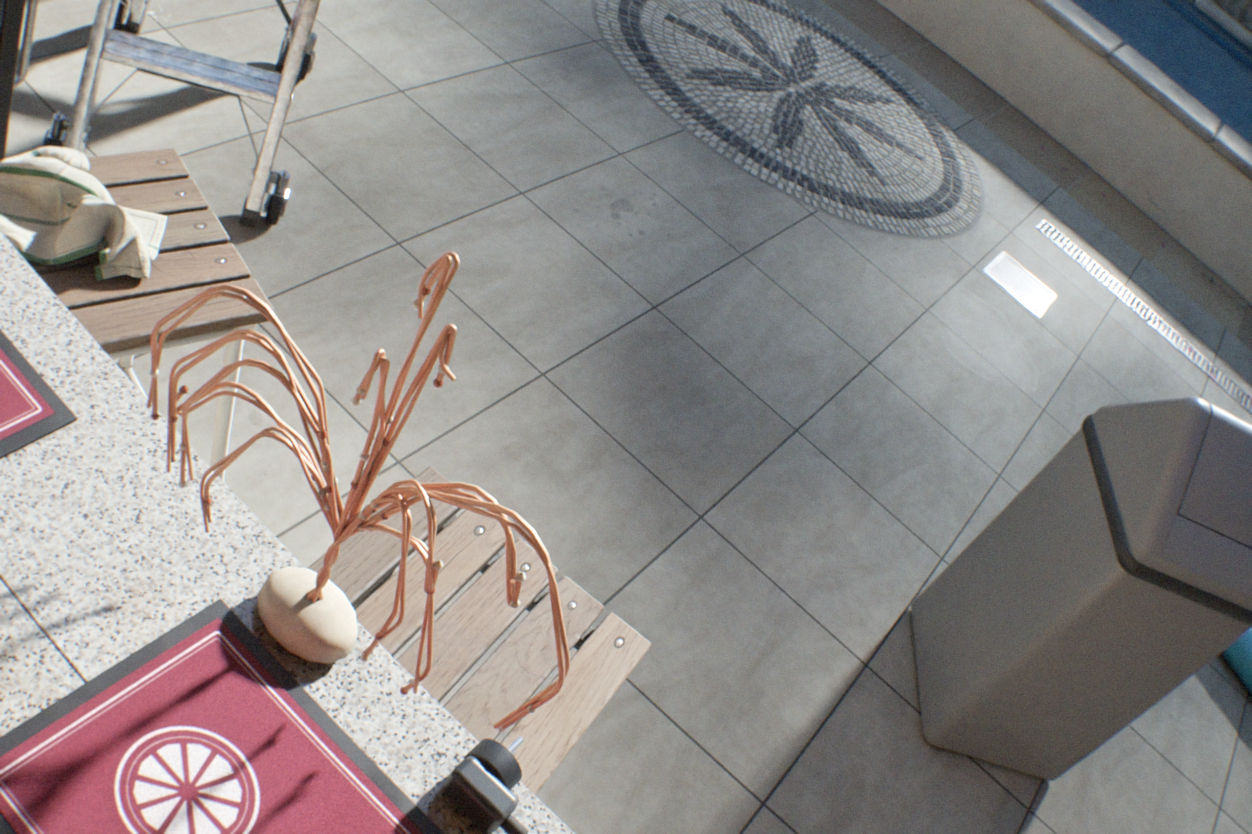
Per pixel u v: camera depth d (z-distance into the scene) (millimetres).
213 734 699
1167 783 2500
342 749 734
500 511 607
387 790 728
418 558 1224
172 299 1309
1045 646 2031
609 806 1875
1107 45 4836
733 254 3182
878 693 2310
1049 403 3413
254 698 728
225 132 2601
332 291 2406
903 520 2723
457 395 2364
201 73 2222
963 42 5152
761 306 3068
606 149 3269
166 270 1336
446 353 616
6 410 782
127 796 646
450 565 1236
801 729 2162
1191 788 2525
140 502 791
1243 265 4838
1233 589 1902
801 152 3794
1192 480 1865
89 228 1265
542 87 3356
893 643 2427
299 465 2069
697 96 3749
